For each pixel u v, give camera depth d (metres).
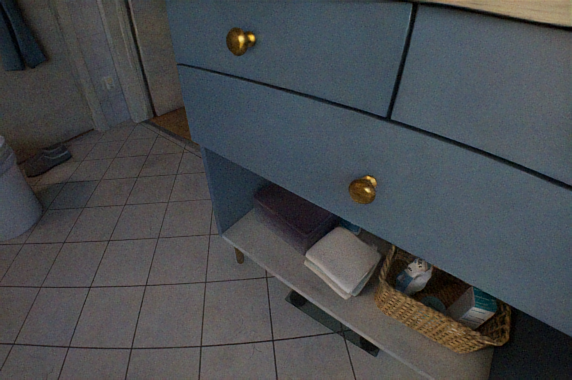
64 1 1.162
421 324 0.520
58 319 0.707
